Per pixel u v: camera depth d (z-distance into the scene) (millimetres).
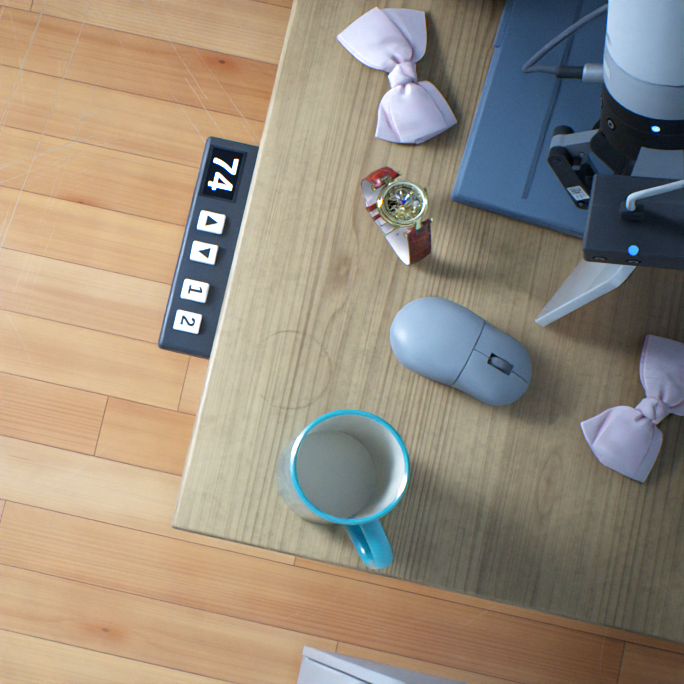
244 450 1068
